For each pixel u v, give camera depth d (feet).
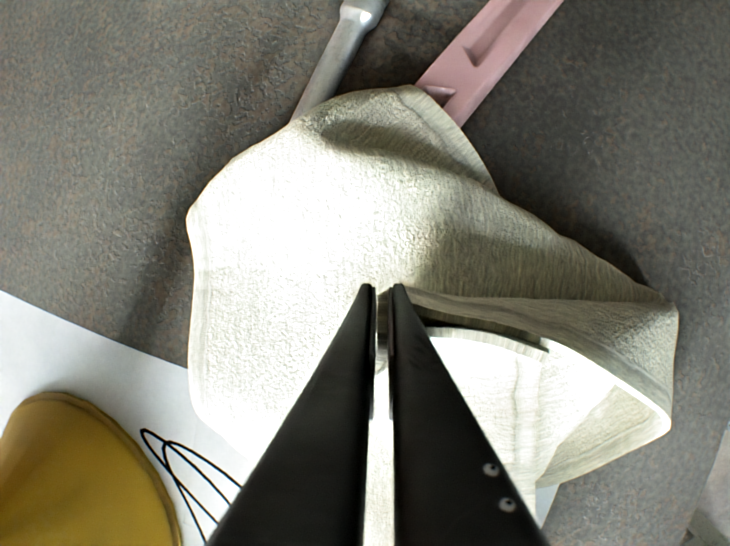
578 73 0.604
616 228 0.599
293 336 0.583
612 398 0.589
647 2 0.581
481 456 0.243
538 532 0.195
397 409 0.299
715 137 0.568
